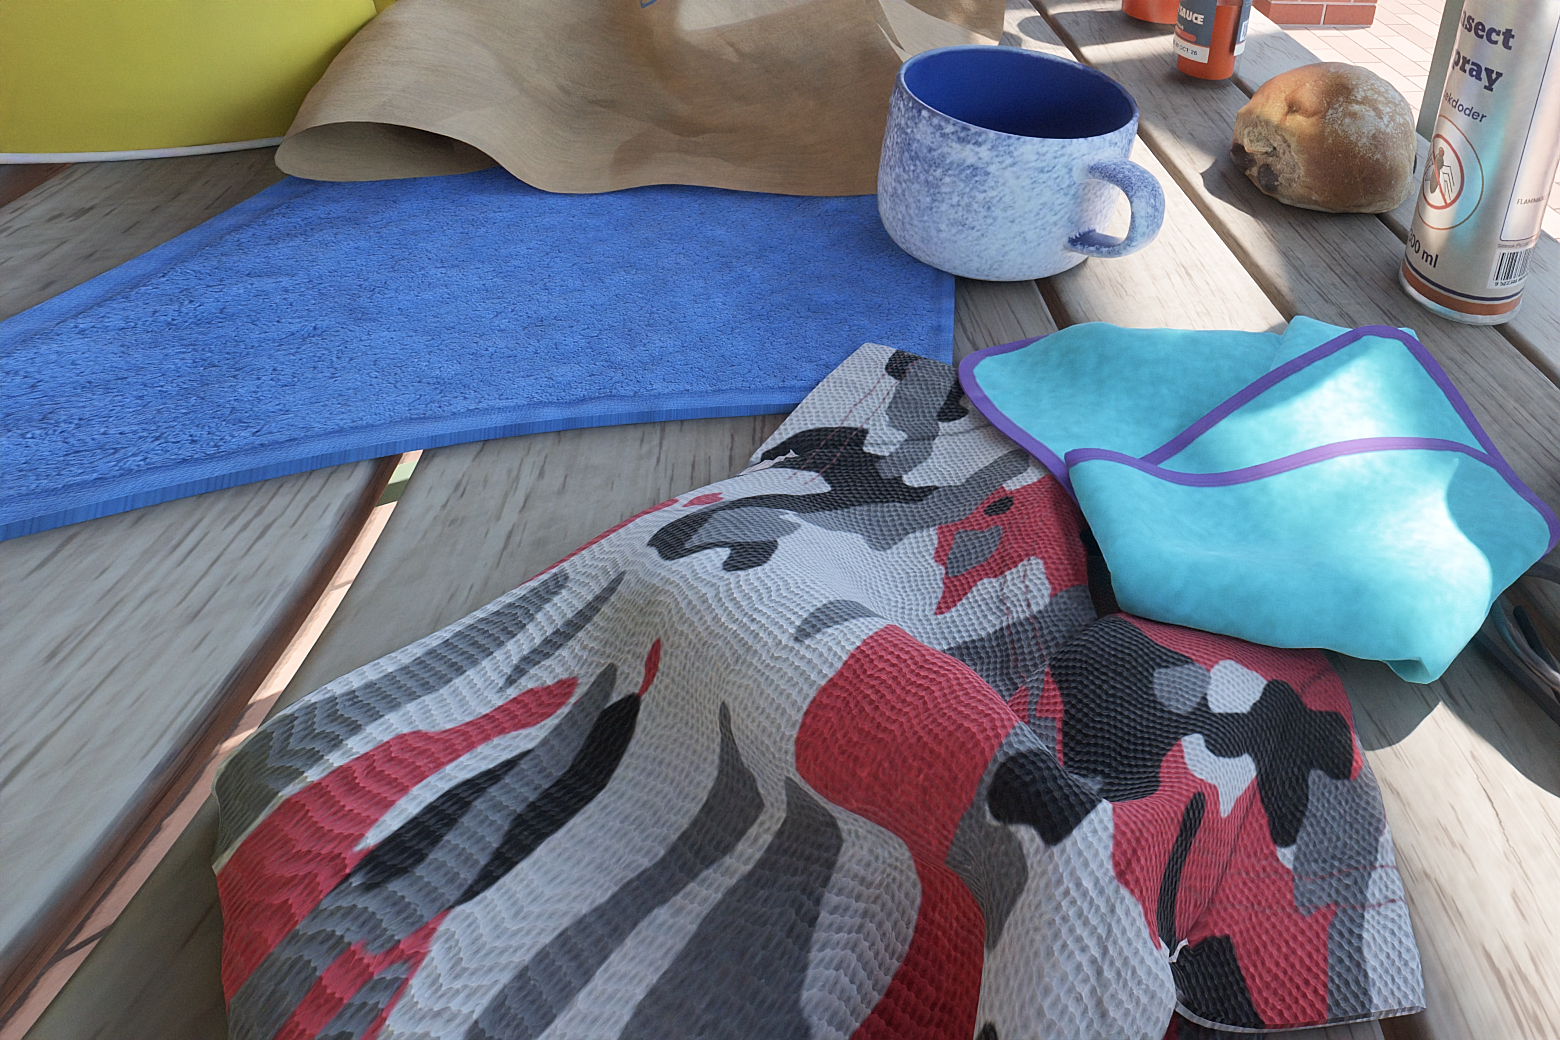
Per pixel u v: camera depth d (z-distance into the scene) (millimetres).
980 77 452
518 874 206
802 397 324
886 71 452
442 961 198
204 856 224
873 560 273
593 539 265
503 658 237
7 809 235
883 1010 192
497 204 390
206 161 405
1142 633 249
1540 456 371
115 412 301
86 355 318
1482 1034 211
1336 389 348
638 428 306
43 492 283
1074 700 225
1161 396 349
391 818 214
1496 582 278
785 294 370
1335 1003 207
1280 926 214
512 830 211
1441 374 364
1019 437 316
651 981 193
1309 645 259
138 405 303
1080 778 210
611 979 194
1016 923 180
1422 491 311
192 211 379
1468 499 310
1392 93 534
